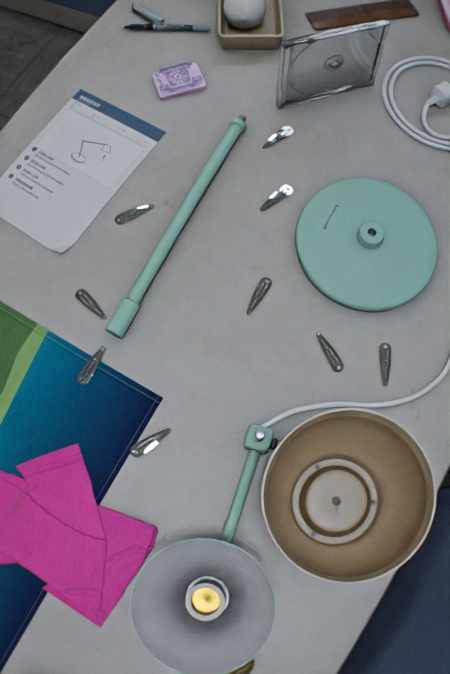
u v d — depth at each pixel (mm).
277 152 780
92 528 644
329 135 788
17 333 715
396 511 619
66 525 646
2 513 649
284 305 722
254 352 707
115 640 617
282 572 638
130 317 703
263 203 759
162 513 657
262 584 557
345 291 706
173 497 662
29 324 718
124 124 796
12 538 636
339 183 749
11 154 788
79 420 685
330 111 799
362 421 605
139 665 609
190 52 832
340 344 708
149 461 673
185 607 610
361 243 715
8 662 607
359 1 863
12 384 698
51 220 757
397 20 852
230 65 823
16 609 625
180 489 665
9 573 636
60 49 1752
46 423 685
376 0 864
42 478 659
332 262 714
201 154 781
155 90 812
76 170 777
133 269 737
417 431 679
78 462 670
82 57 834
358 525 642
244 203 760
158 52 833
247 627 571
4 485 655
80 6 1618
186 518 656
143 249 744
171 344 710
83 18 1670
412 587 638
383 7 858
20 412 688
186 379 699
